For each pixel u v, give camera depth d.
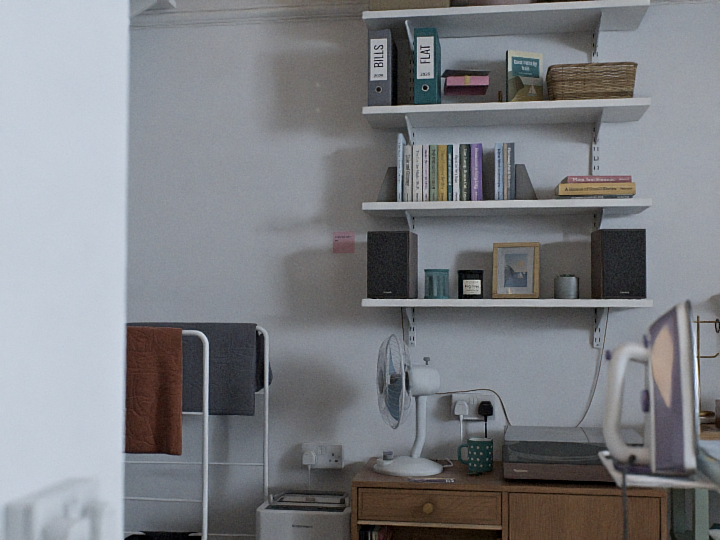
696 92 3.005
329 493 2.994
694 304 2.980
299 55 3.219
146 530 3.239
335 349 3.158
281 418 3.178
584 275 3.038
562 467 2.622
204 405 2.485
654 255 3.006
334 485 3.141
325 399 3.157
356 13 3.180
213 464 3.075
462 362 3.089
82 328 1.066
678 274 2.992
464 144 2.954
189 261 3.252
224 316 3.224
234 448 3.200
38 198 0.964
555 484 2.632
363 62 3.182
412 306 2.863
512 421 3.056
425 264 3.121
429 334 3.110
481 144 2.941
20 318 0.927
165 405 2.489
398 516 2.659
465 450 3.076
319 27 3.211
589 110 2.852
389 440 3.117
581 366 3.028
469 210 2.910
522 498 2.606
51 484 0.990
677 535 2.840
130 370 2.517
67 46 1.031
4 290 0.897
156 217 3.278
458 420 3.084
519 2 2.871
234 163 3.240
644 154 3.023
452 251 3.109
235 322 3.217
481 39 3.121
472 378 3.082
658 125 3.020
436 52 2.890
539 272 3.061
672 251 2.997
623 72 2.816
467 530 3.026
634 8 2.816
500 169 2.929
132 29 3.313
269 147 3.223
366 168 3.166
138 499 2.511
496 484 2.630
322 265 3.177
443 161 2.966
